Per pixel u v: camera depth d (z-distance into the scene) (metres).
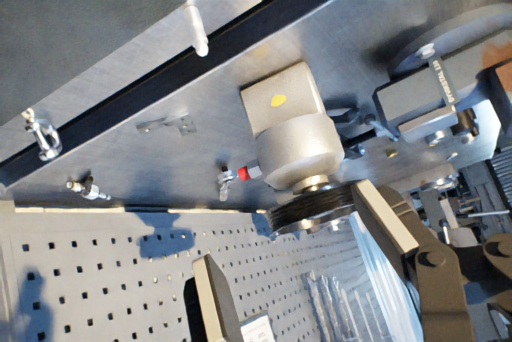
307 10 0.380
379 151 1.023
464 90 0.497
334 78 0.530
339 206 0.398
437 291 0.126
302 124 0.427
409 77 0.522
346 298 1.612
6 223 0.565
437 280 0.128
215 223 1.003
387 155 1.068
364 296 1.821
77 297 0.616
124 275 0.705
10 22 0.104
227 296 0.167
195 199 0.919
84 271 0.641
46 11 0.104
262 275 1.111
